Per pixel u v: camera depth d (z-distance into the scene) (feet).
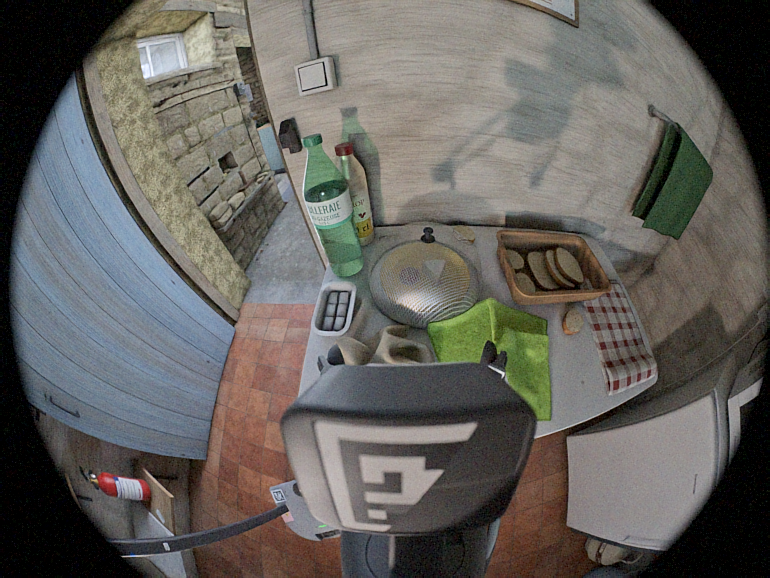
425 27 0.677
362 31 0.710
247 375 3.474
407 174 1.614
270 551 1.296
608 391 0.869
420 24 0.660
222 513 1.596
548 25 0.425
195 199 3.190
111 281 1.199
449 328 1.323
